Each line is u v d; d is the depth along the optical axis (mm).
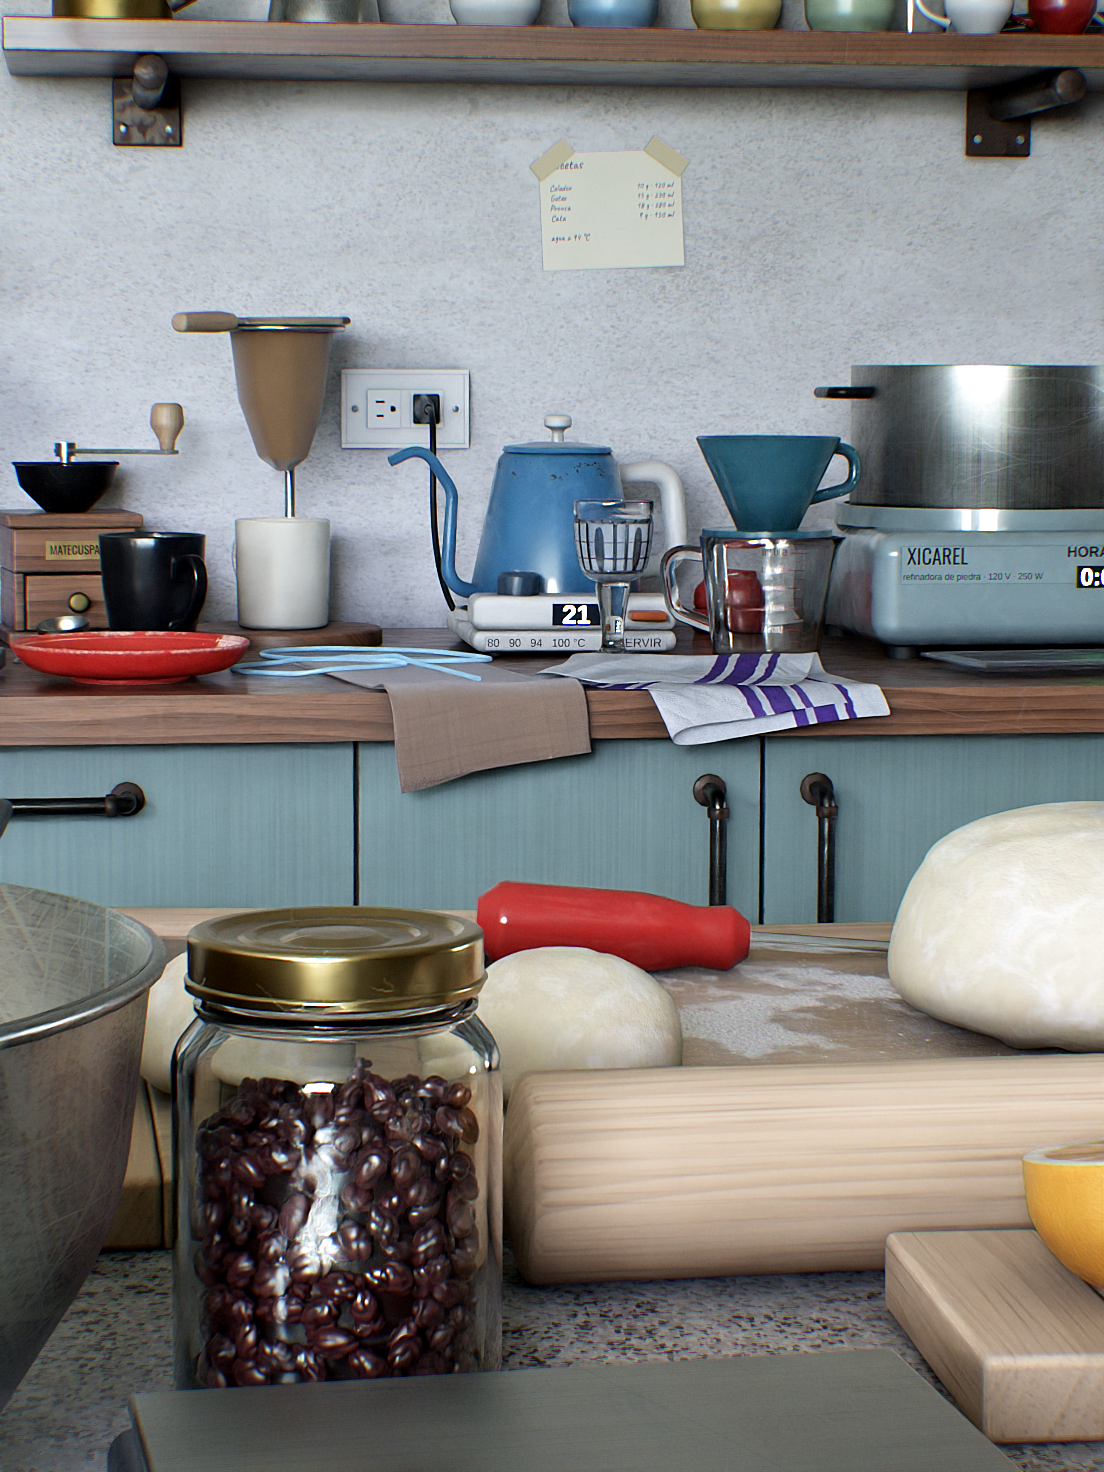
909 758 2547
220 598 3028
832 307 3077
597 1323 826
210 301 2998
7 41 2715
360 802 2491
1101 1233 758
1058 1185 767
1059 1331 751
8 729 2399
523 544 2802
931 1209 855
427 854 2503
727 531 2615
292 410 2828
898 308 3086
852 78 2944
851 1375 684
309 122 2993
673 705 2441
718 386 3071
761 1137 849
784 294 3070
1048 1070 875
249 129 2986
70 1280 635
